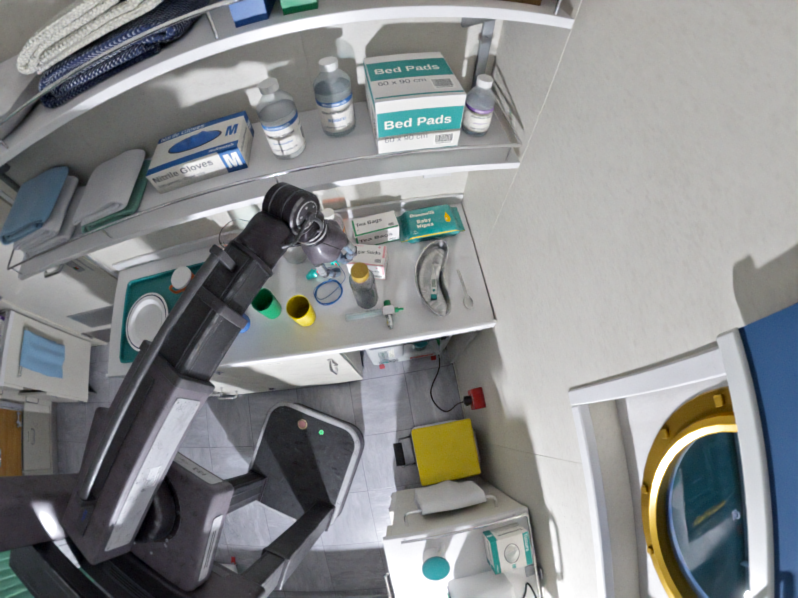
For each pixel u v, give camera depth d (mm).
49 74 223
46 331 1261
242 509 1466
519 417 889
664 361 330
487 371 1172
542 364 708
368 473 1585
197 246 1056
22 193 462
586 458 521
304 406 1583
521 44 495
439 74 529
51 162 504
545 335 678
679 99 228
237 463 1565
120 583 320
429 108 526
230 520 1433
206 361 401
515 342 862
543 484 737
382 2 309
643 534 428
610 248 419
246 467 1560
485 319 1001
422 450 1244
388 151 609
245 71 539
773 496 139
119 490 284
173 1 283
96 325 1452
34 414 1286
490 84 539
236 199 588
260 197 591
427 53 560
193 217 586
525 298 759
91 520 259
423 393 1747
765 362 169
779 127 132
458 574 752
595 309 480
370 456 1619
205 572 403
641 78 268
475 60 623
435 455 1237
